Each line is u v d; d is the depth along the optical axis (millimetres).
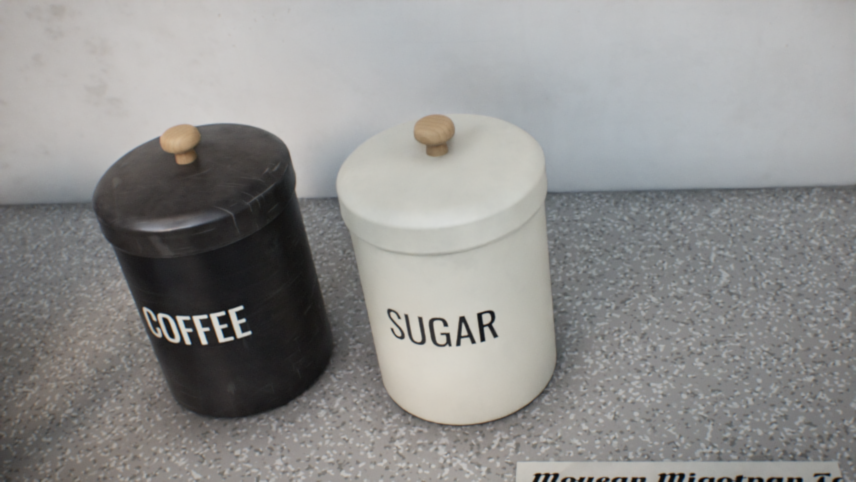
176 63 707
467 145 493
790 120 657
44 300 686
